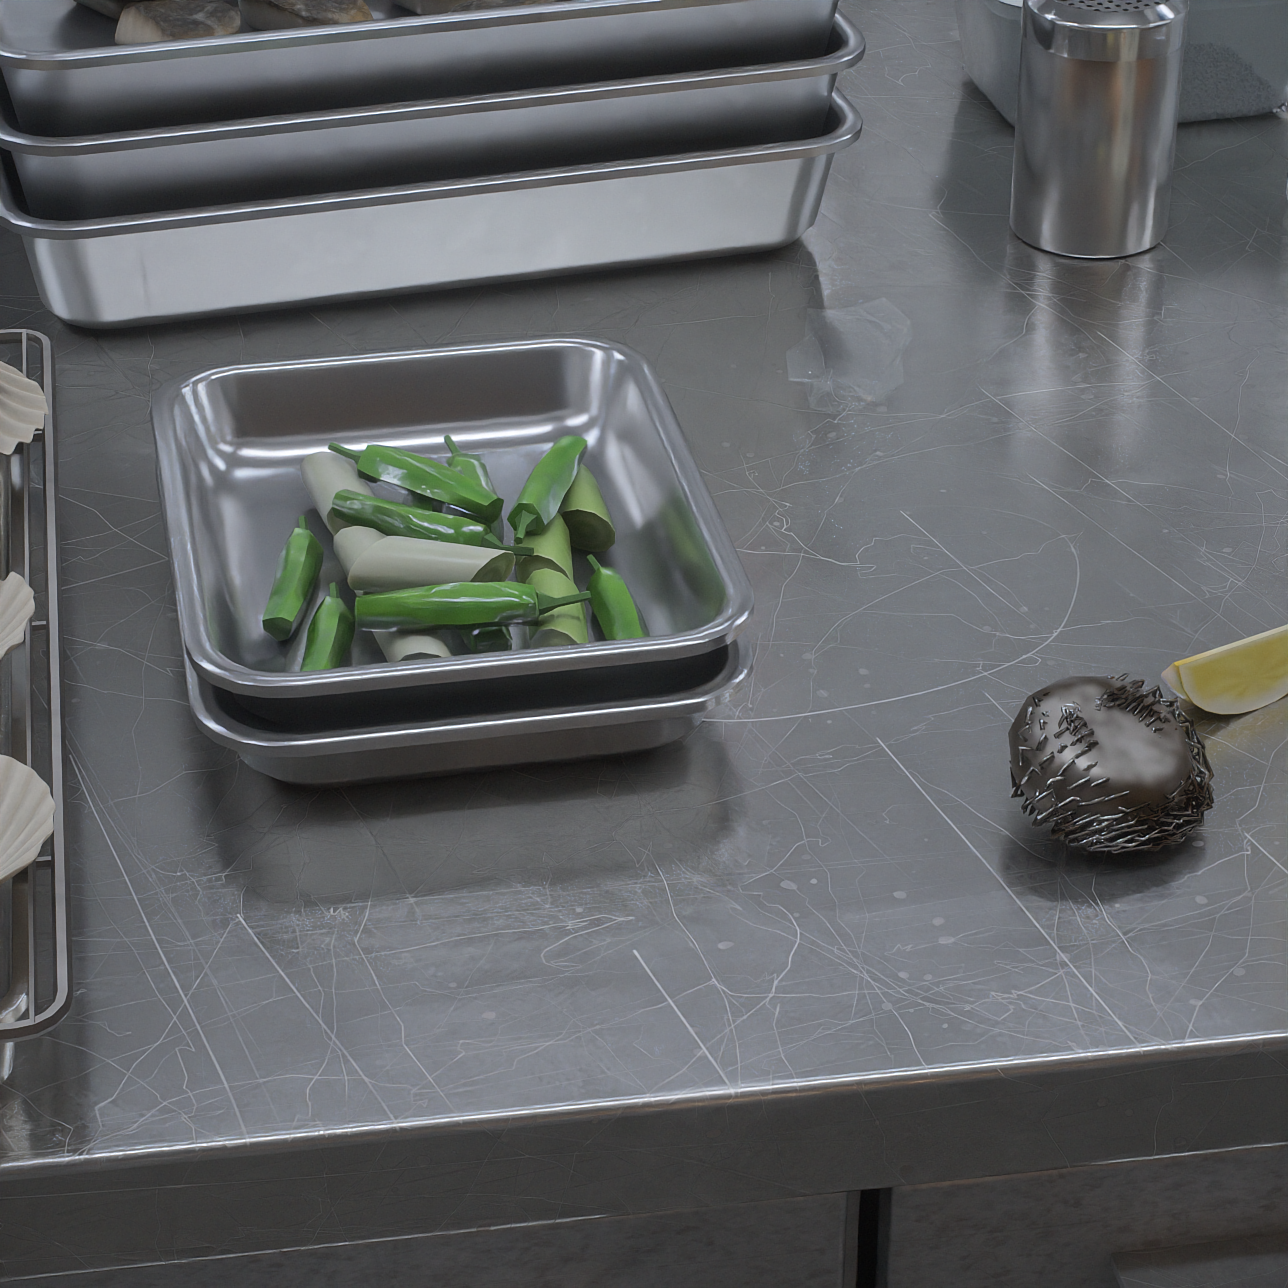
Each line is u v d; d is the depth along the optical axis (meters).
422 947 0.918
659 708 0.967
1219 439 1.179
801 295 1.280
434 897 0.939
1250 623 1.070
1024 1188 0.909
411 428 1.123
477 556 0.998
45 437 1.090
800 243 1.321
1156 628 1.067
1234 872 0.951
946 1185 0.904
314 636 1.000
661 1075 0.871
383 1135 0.853
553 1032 0.886
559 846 0.961
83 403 1.199
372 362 1.116
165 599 1.080
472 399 1.126
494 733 0.961
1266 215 1.346
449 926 0.927
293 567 1.031
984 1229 0.915
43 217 1.218
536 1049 0.880
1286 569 1.100
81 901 0.936
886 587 1.089
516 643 1.017
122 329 1.252
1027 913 0.933
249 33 1.185
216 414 1.107
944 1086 0.874
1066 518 1.129
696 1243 0.900
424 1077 0.870
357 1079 0.869
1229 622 1.070
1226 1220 0.928
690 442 1.175
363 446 1.120
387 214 1.241
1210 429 1.185
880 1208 0.920
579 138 1.250
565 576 1.024
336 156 1.225
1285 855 0.958
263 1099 0.862
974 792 0.985
